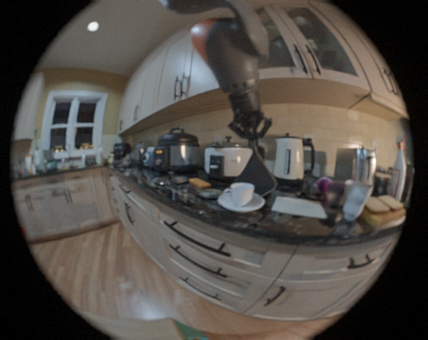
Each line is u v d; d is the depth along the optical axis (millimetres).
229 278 275
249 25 83
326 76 227
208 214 251
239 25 87
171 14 452
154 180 500
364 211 88
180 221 359
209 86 549
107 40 440
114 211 1200
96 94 1077
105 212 1065
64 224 448
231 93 230
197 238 325
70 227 520
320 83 278
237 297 255
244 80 182
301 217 195
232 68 167
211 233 281
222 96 630
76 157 972
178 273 478
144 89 987
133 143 1896
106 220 1052
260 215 235
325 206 208
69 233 498
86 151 1166
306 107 534
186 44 609
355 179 200
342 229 102
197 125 1018
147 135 1542
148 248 671
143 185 440
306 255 145
